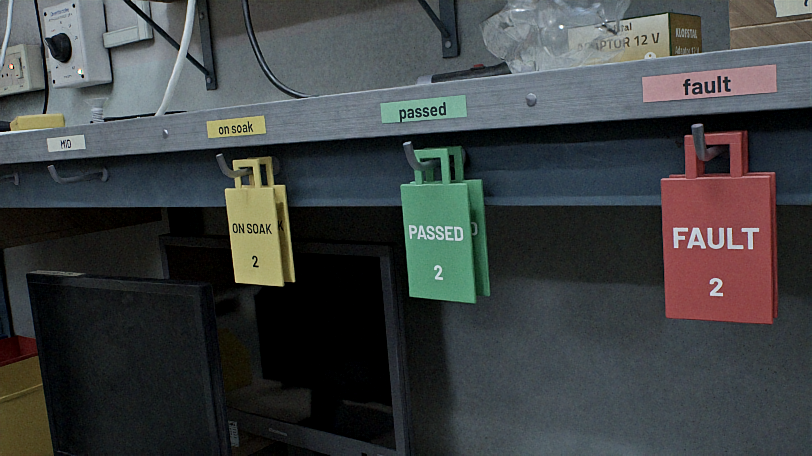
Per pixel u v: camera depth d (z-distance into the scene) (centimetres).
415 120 45.6
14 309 174.5
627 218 87.1
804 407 79.1
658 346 87.3
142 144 61.4
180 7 125.5
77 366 97.9
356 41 105.6
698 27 71.1
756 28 38.2
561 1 87.6
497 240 97.5
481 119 43.1
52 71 140.2
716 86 35.5
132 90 136.3
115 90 139.2
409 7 99.7
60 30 136.7
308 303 99.6
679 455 87.8
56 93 150.7
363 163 52.8
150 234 139.7
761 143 37.9
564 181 44.4
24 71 148.5
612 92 38.5
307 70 111.6
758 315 36.7
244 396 110.9
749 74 34.6
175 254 115.8
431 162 45.7
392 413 93.6
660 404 88.2
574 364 93.9
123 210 123.6
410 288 48.5
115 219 122.4
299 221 117.2
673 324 85.9
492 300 99.3
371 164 52.4
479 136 47.2
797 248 77.2
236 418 112.5
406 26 100.5
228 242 107.3
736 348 82.3
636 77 37.6
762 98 34.5
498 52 93.3
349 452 99.0
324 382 100.1
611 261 89.0
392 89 46.3
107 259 149.1
